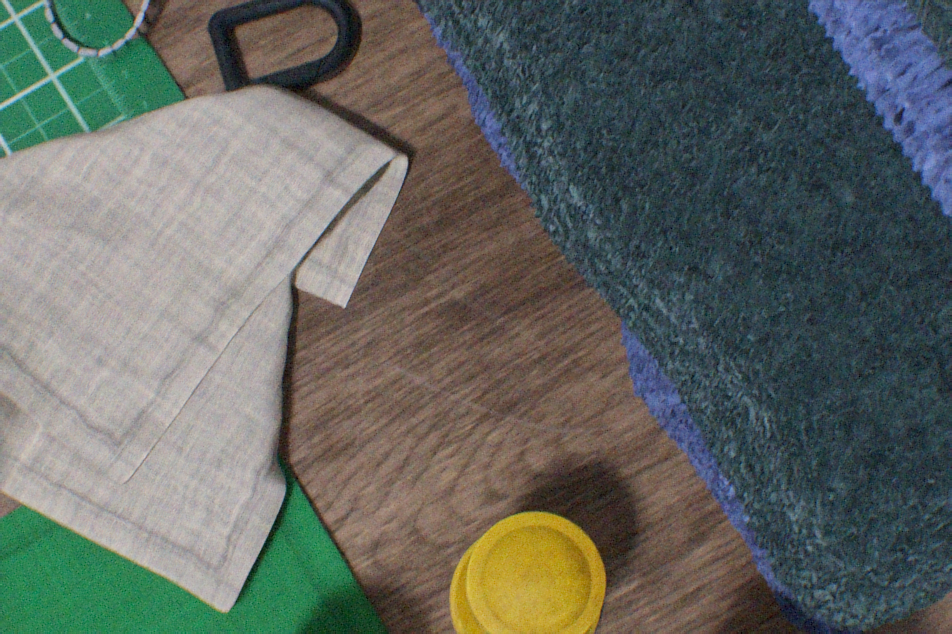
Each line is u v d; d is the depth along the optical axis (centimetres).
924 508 40.9
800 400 42.0
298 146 52.9
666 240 42.7
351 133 53.4
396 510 52.1
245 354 52.2
